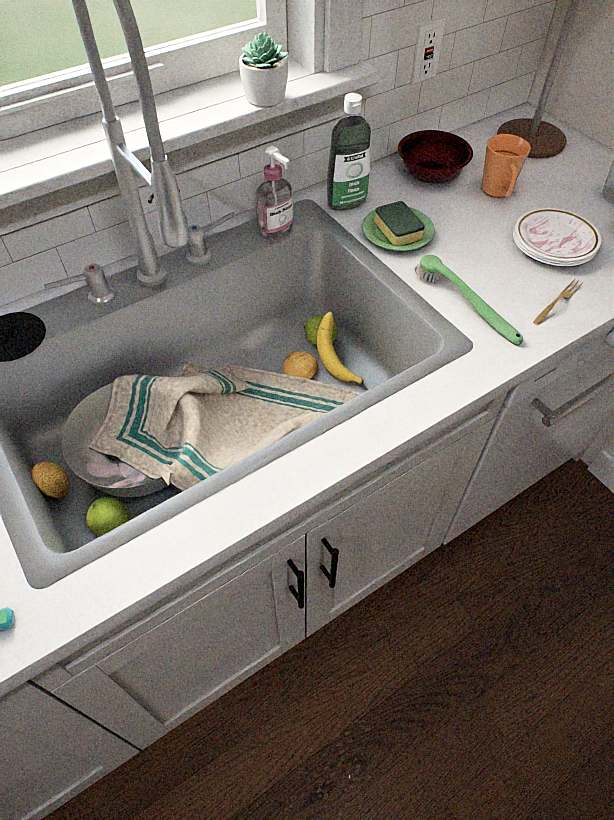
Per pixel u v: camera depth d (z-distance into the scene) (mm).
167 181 794
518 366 1004
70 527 1044
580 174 1338
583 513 1852
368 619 1660
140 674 1063
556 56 1266
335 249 1212
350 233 1214
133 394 1116
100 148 977
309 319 1269
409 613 1670
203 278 1138
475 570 1744
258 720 1510
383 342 1216
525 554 1773
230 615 1118
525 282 1127
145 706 1201
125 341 1134
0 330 1013
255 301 1262
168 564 798
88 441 1106
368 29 1127
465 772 1444
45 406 1131
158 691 1183
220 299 1200
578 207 1266
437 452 1132
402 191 1300
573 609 1677
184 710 1366
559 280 1131
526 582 1723
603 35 1301
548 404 1303
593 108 1394
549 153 1370
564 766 1452
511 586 1716
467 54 1308
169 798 1412
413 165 1264
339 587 1411
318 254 1262
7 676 715
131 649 943
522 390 1126
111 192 1050
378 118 1290
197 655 1167
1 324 1021
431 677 1571
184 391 1077
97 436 1117
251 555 964
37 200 986
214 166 1141
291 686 1558
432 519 1466
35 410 1124
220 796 1415
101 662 912
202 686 1331
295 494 861
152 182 798
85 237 1090
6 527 827
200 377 1140
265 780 1434
